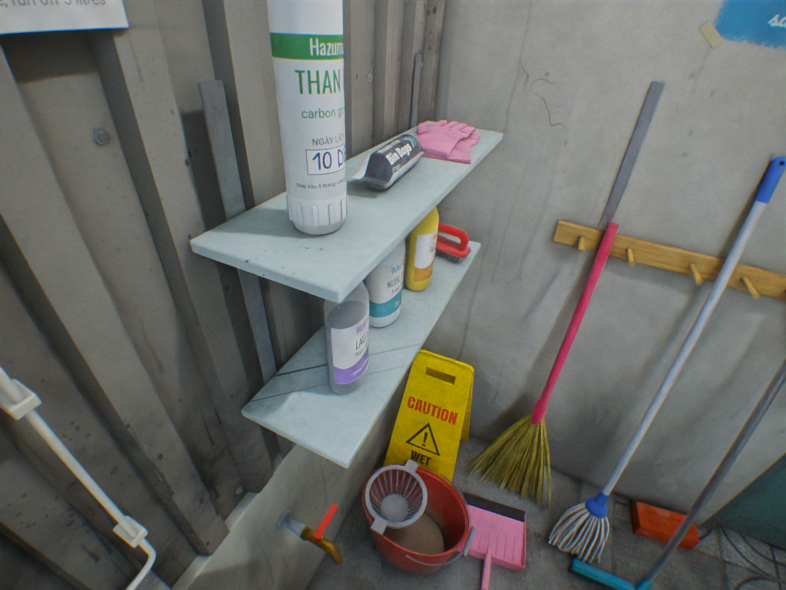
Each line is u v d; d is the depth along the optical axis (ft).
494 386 4.802
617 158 2.948
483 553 4.129
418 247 2.594
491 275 3.993
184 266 1.390
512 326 4.212
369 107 2.402
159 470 1.551
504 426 5.108
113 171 1.128
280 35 1.034
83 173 1.053
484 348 4.549
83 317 1.101
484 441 5.453
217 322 1.631
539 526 4.528
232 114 1.421
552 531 4.303
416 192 1.815
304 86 1.098
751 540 4.400
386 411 4.756
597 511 3.898
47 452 1.168
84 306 1.095
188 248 1.384
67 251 1.011
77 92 0.977
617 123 2.827
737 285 2.959
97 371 1.187
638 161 2.895
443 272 3.056
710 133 2.603
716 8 2.253
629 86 2.675
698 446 3.966
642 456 4.366
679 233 3.024
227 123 1.354
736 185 2.688
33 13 0.777
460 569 4.122
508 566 4.124
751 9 2.173
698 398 3.685
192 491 1.783
